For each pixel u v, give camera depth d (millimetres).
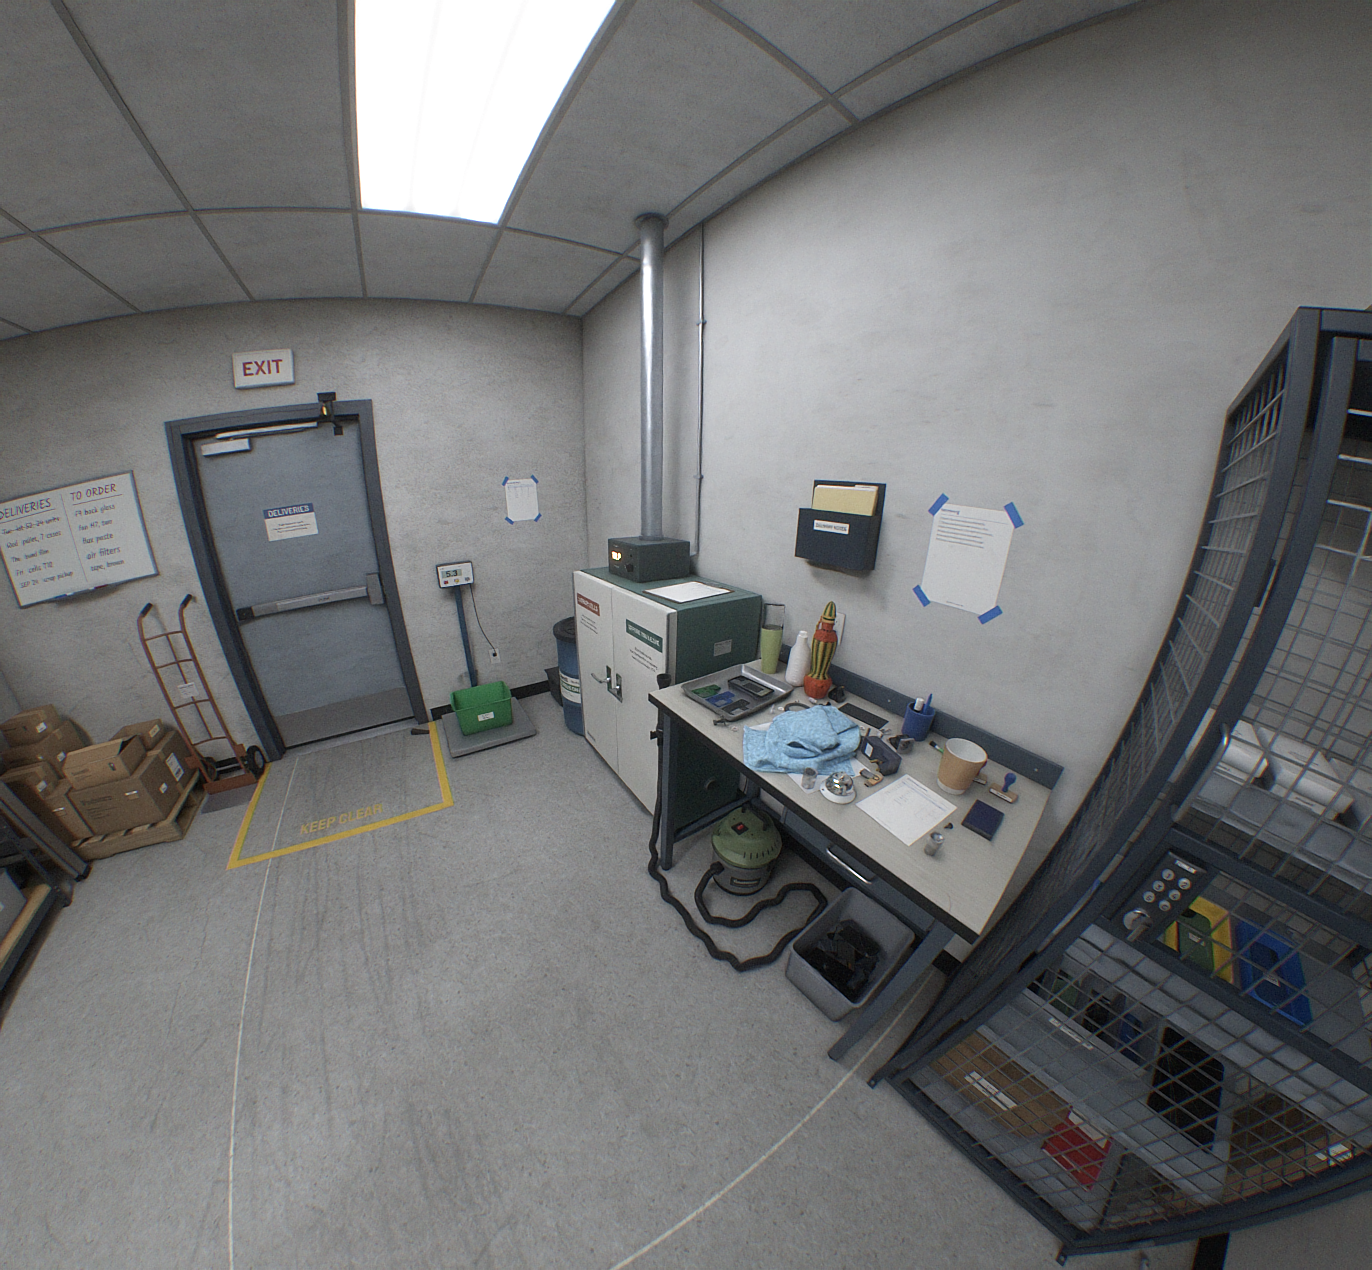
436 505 2306
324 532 2066
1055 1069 475
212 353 1330
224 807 1741
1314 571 301
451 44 442
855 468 1135
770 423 1360
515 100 646
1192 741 369
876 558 1156
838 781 841
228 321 1311
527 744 2534
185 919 1110
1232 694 265
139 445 1274
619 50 517
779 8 381
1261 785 295
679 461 1857
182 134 403
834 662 1380
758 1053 964
